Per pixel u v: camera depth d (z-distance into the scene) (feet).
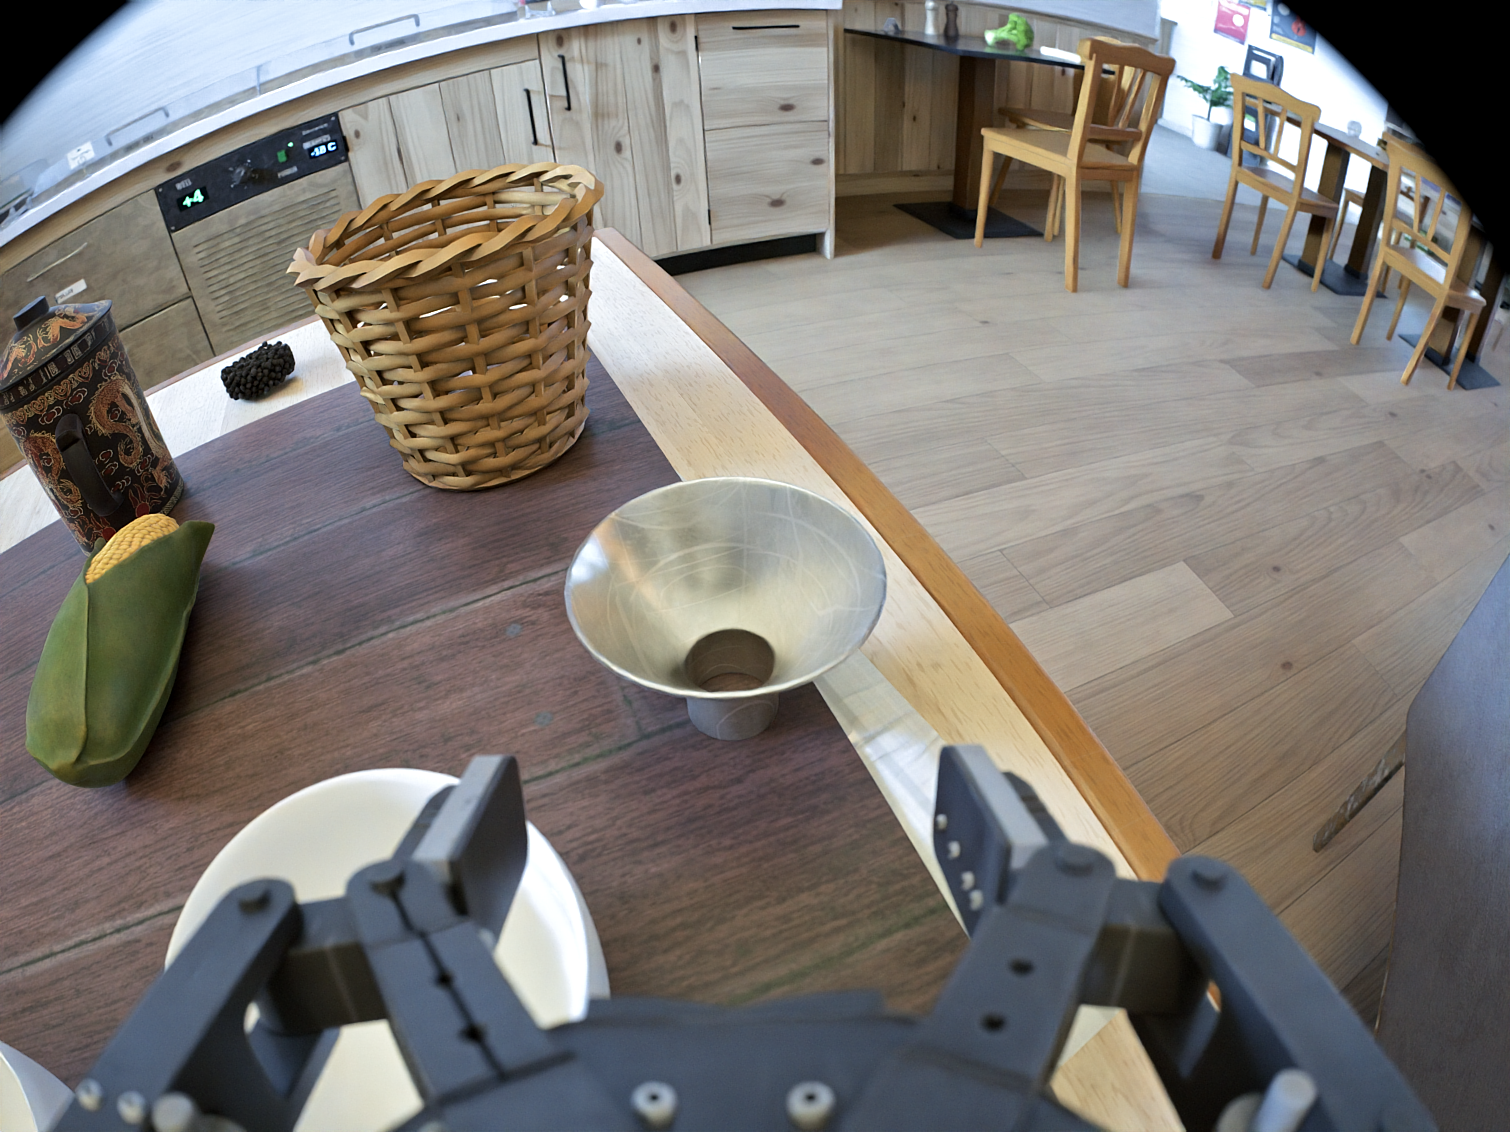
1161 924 0.302
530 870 0.607
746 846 0.778
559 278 0.928
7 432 5.095
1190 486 4.967
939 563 1.008
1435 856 1.871
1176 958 0.300
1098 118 7.383
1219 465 5.134
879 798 0.799
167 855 0.802
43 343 0.865
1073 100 7.560
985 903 0.372
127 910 0.759
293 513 1.172
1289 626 4.134
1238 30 11.266
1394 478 5.143
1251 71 11.743
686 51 5.263
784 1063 0.236
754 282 7.103
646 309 1.513
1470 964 1.415
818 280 7.088
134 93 4.724
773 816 0.796
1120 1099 0.602
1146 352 6.217
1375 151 6.409
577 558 0.751
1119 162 6.040
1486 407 6.340
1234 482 5.007
